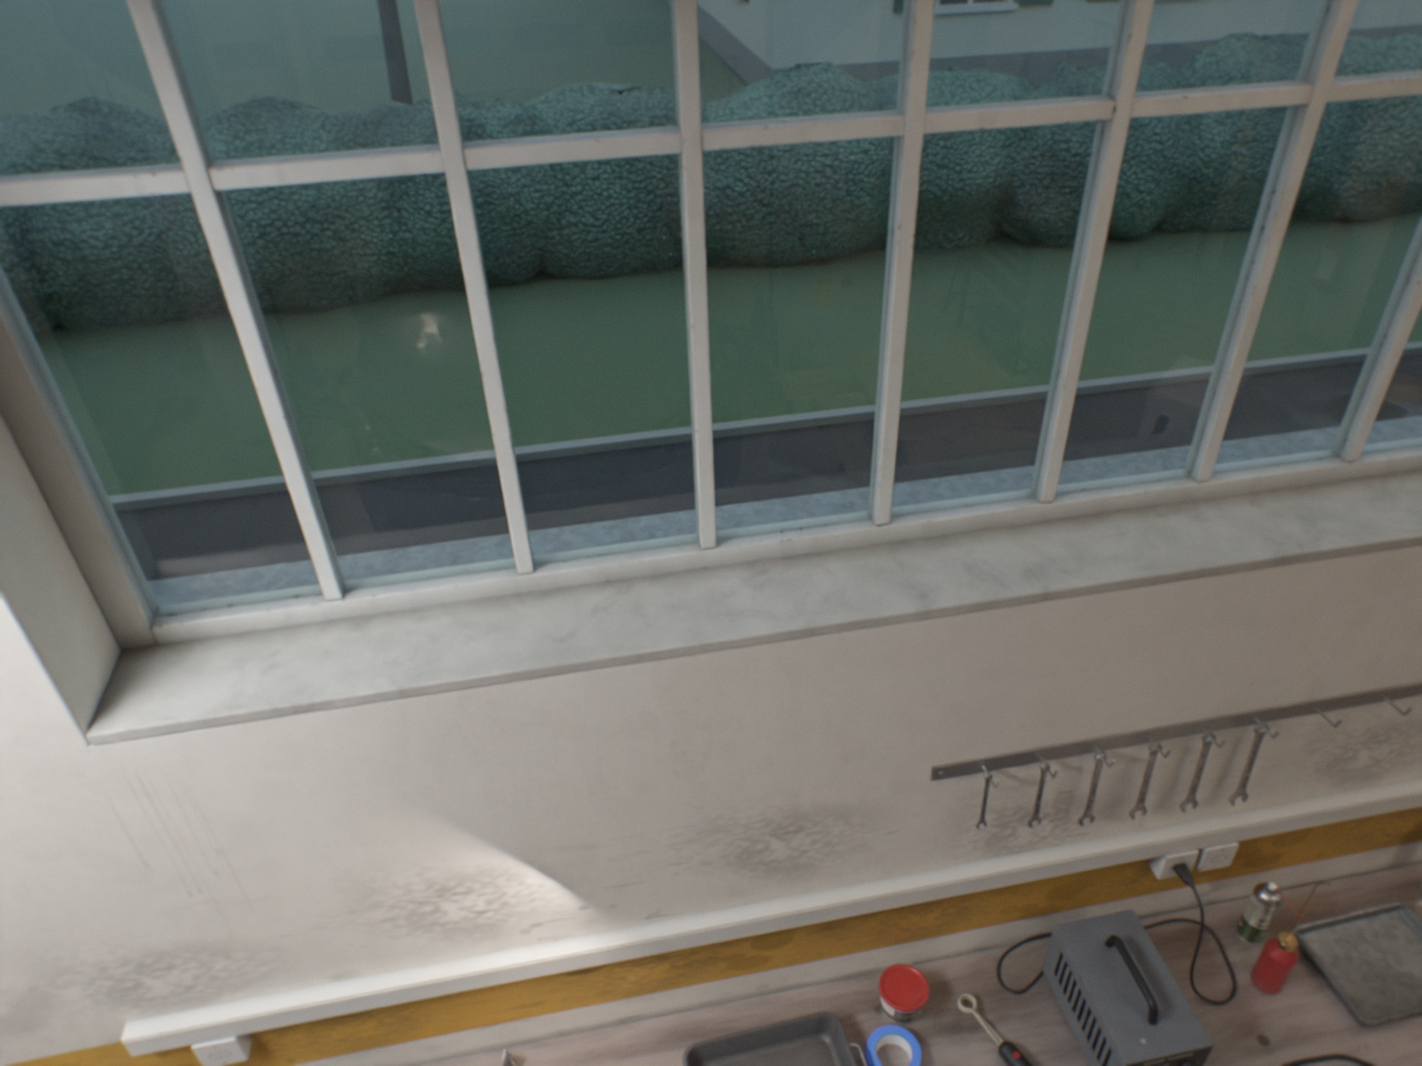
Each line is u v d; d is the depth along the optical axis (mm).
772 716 1843
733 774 1914
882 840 2127
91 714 1597
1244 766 2232
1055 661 1908
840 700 1854
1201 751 2115
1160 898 2489
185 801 1685
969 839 2186
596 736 1785
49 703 1520
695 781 1905
